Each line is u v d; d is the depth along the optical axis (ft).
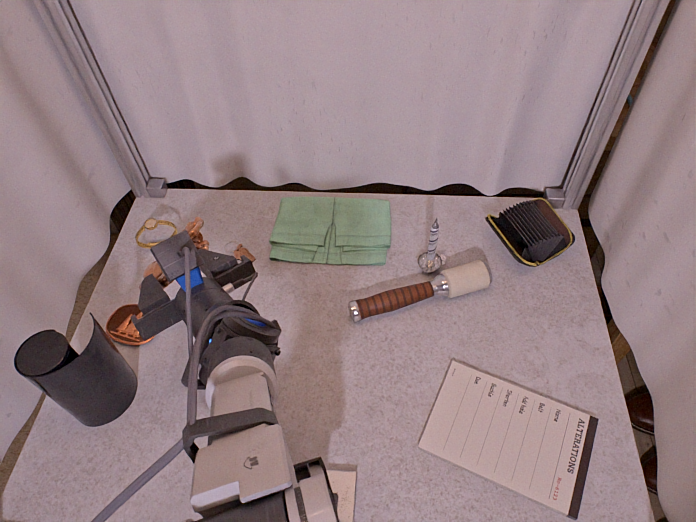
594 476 2.203
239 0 2.389
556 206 3.121
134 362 2.634
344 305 2.786
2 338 2.279
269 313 2.776
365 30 2.507
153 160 3.262
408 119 2.932
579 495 2.130
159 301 1.940
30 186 2.482
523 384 2.469
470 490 2.193
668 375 2.254
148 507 2.209
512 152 2.992
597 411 2.373
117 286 2.932
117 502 1.096
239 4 2.403
